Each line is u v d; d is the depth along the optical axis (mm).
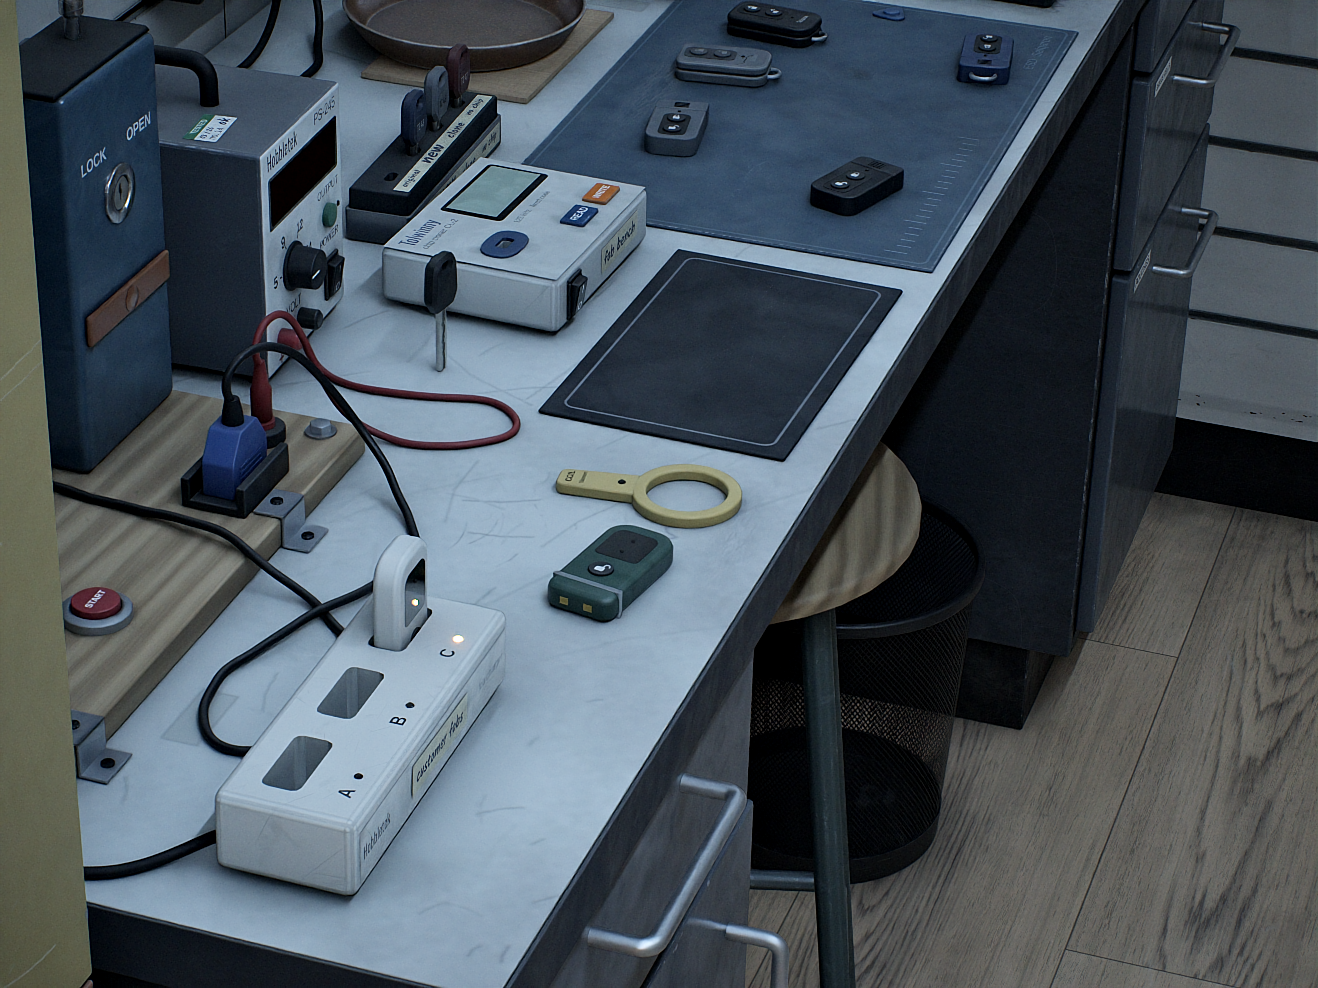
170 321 1872
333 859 1441
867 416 1875
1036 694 3181
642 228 2047
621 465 1812
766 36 2360
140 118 1727
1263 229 3357
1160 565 3414
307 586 1691
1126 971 2812
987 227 2114
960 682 3131
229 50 2330
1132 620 3317
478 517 1758
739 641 1682
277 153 1824
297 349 1874
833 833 2242
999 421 2969
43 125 1650
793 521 1764
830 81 2302
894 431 3010
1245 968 2819
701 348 1933
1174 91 2922
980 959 2822
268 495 1733
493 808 1522
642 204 2038
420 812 1518
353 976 1416
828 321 1968
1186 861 2955
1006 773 3071
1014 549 3027
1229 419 3473
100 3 2164
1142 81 2786
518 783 1540
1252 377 3440
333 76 2293
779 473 1809
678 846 1709
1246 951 2840
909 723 2831
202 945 1437
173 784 1532
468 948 1429
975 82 2305
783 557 1741
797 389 1890
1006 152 2206
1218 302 3413
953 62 2339
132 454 1772
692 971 1790
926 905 2888
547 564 1717
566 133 2209
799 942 2836
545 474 1801
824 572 2142
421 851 1491
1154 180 2904
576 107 2249
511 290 1937
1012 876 2929
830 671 2194
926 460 3013
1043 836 2984
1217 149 3333
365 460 1810
